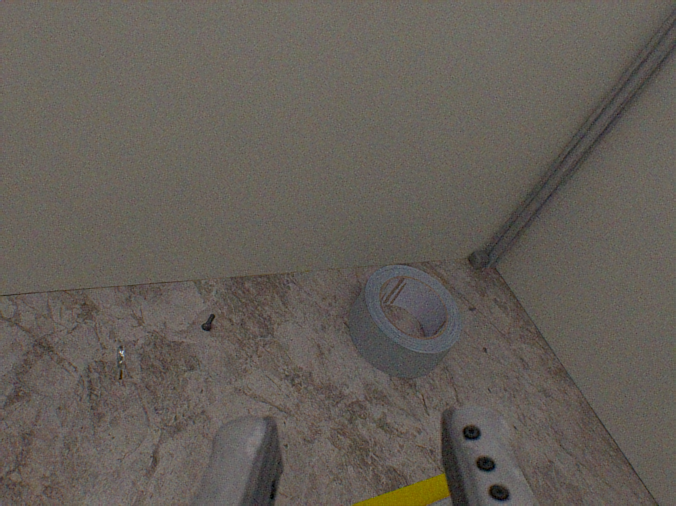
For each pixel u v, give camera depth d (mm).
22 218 362
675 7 442
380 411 463
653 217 489
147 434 378
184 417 397
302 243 510
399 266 537
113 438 368
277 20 317
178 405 402
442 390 505
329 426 435
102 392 388
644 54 469
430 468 440
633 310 511
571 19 408
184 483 364
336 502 392
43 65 286
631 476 513
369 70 374
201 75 327
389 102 405
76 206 371
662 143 477
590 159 546
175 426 389
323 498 391
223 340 457
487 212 598
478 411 103
